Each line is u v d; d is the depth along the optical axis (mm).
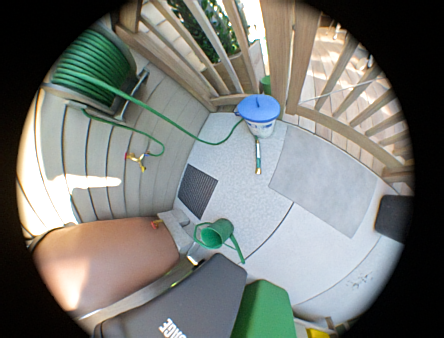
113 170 301
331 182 195
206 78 345
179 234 545
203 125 813
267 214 438
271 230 407
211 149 692
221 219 568
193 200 766
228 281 301
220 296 186
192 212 773
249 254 453
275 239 378
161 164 648
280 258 318
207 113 720
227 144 615
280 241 355
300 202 322
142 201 599
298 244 275
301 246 258
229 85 378
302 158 323
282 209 389
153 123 410
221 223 504
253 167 509
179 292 156
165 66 154
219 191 631
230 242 549
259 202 475
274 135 425
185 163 857
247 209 513
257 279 354
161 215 627
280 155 409
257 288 252
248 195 517
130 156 352
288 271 245
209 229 551
